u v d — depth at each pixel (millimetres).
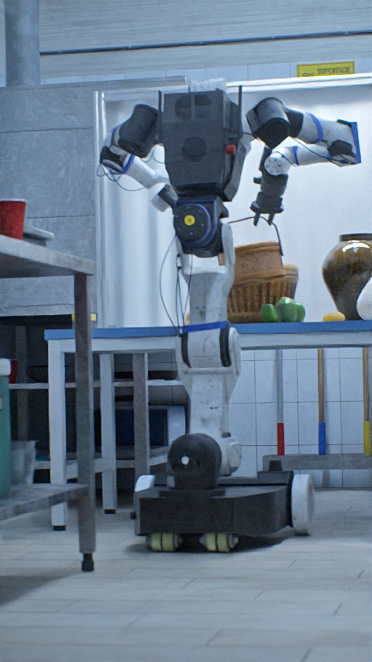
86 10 7478
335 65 7222
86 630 3215
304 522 4970
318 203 5926
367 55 7198
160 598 3662
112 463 6010
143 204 6092
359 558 4376
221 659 2849
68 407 7445
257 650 2935
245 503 4599
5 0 6665
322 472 7190
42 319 6703
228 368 4959
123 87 6222
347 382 7177
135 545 4852
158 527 4599
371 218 5876
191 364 4906
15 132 6309
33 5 6656
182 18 7381
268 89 5928
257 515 4656
